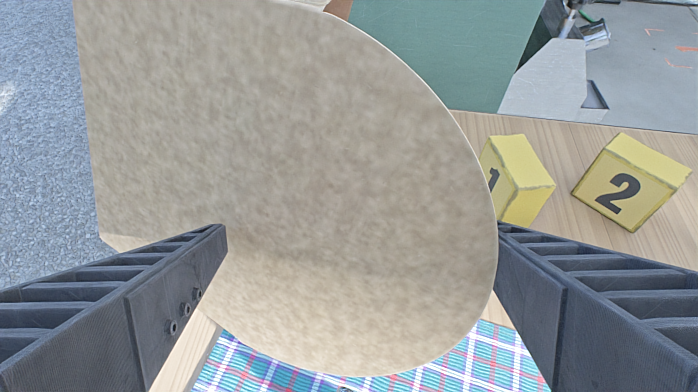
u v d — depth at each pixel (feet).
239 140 0.402
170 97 0.408
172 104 0.411
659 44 6.912
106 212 0.556
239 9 0.332
